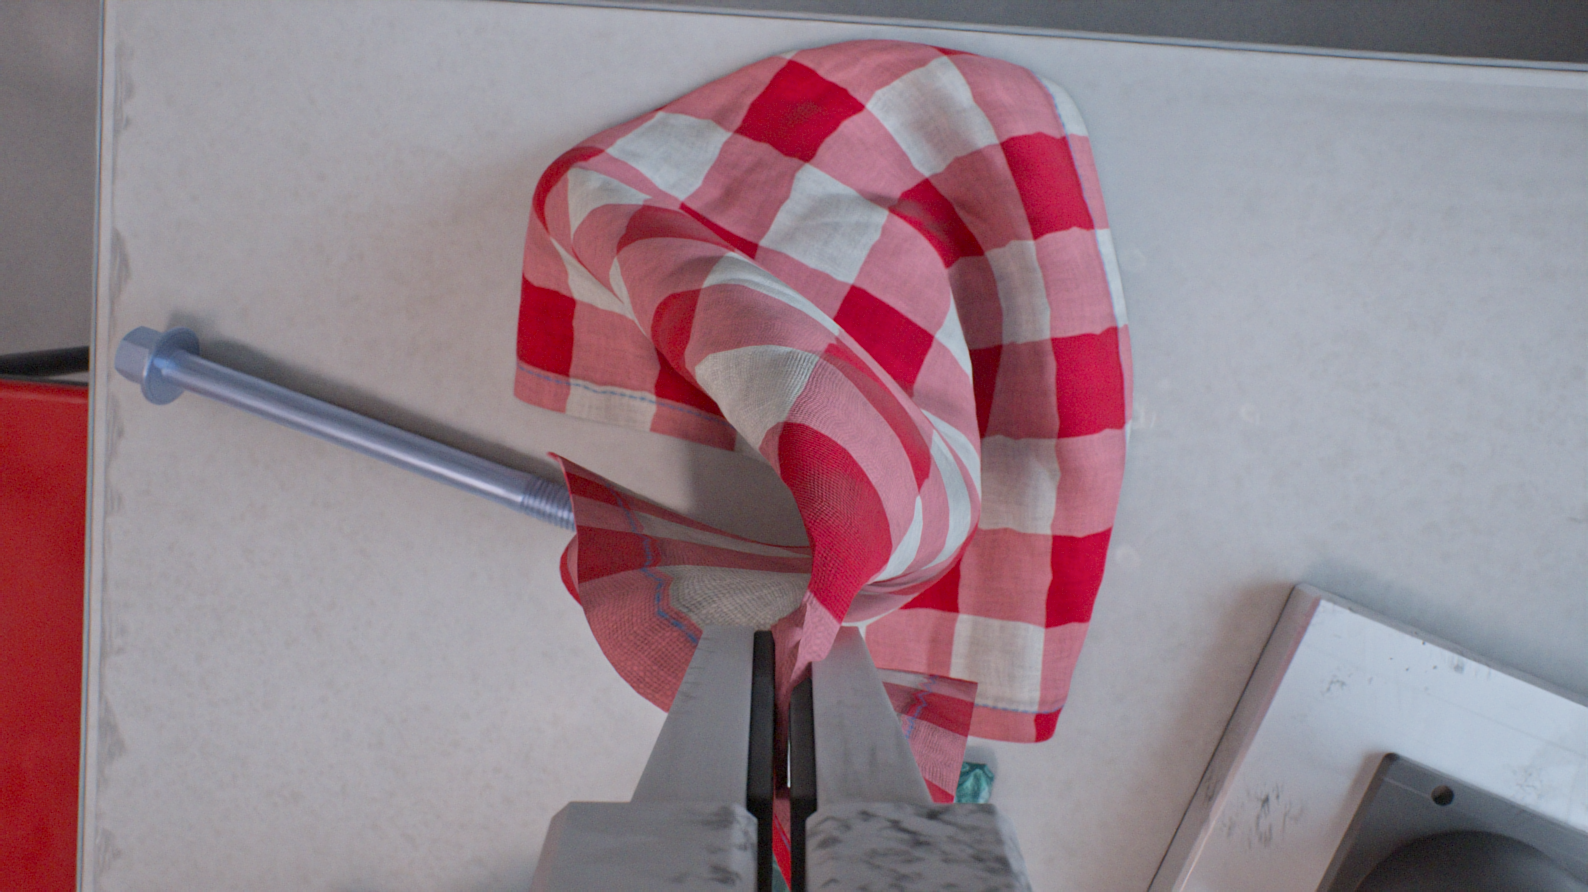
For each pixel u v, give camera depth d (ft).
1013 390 0.964
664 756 0.280
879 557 0.395
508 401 1.051
